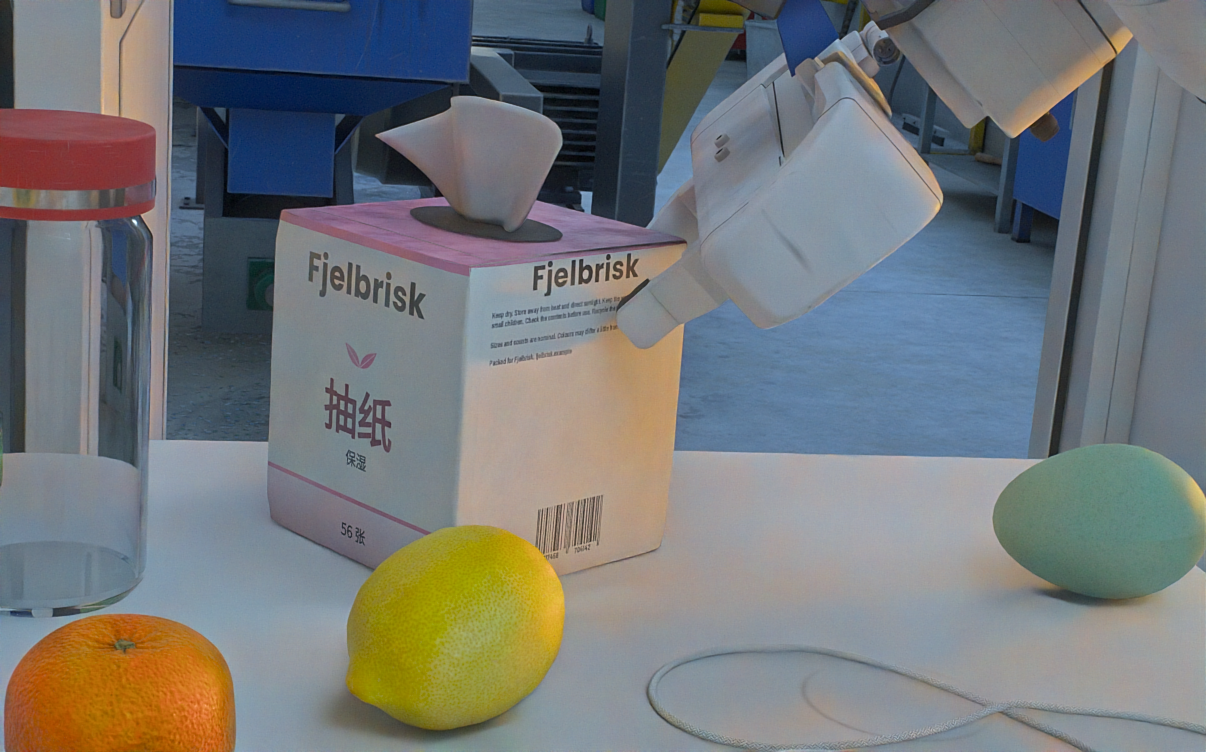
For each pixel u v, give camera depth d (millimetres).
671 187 6319
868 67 780
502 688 597
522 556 608
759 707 650
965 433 3764
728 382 4002
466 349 690
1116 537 743
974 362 4323
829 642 709
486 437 707
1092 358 2369
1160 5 609
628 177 3981
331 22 3629
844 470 913
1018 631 734
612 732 623
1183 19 609
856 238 655
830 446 3612
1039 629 738
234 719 558
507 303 699
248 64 3624
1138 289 2355
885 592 763
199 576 726
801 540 814
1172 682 699
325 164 3891
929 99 6565
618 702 645
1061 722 658
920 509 866
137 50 1341
